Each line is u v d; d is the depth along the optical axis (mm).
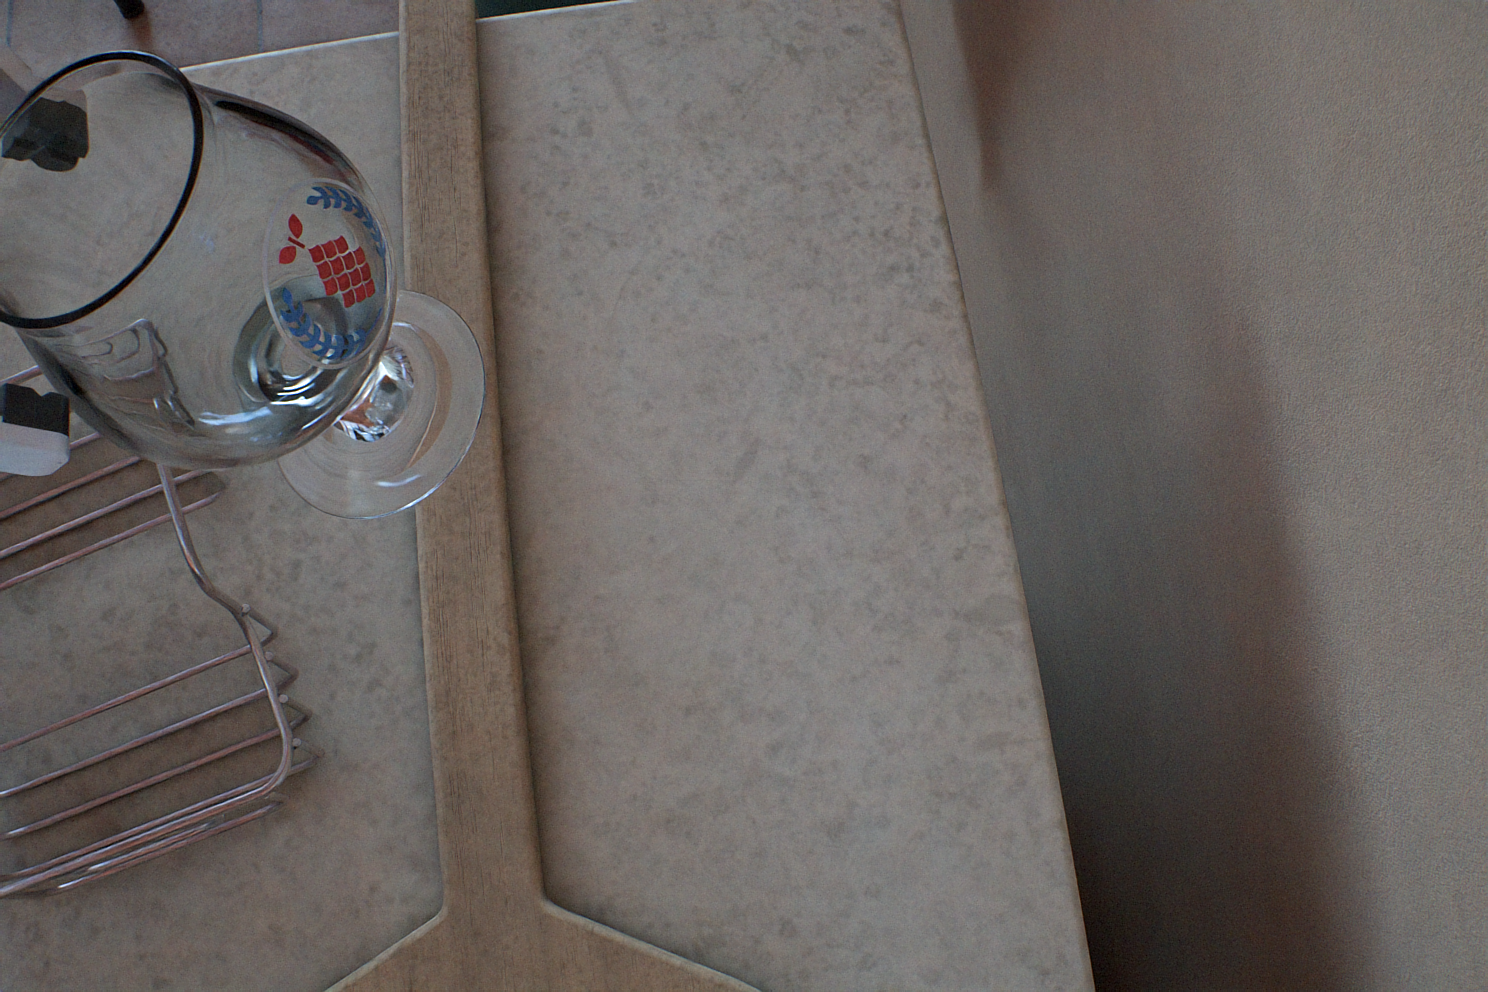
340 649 528
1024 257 950
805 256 573
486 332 549
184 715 520
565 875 512
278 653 527
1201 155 630
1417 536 488
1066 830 524
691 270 569
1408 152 453
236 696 522
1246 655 664
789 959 508
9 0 1572
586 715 526
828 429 556
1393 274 478
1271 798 652
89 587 529
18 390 299
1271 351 590
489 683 517
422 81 574
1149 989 881
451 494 533
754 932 510
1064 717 1014
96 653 523
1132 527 809
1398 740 520
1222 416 655
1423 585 488
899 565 544
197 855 507
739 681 531
